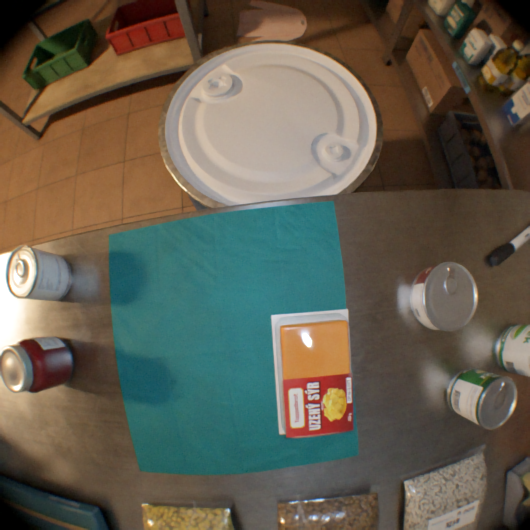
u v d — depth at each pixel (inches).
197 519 12.51
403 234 15.08
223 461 13.81
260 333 14.53
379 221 15.15
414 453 13.80
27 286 11.77
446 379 14.24
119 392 14.24
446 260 14.93
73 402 14.13
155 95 54.63
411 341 14.49
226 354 14.37
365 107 22.79
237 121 22.21
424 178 52.36
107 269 14.94
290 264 14.87
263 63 23.22
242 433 13.98
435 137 48.38
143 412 14.07
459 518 11.29
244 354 14.43
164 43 46.89
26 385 10.37
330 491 13.62
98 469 13.67
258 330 14.55
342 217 15.17
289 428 12.47
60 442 13.81
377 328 14.58
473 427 13.88
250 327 14.57
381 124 21.96
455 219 15.17
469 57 30.67
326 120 22.21
